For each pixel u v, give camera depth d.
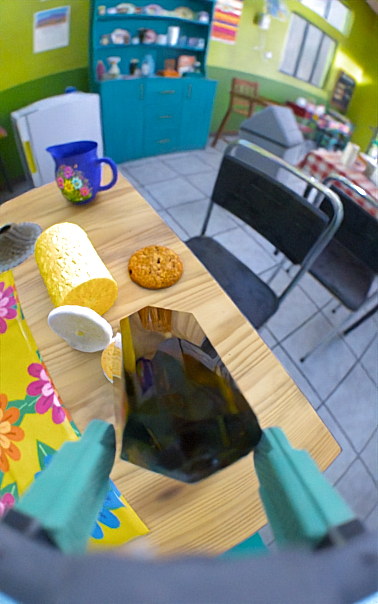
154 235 0.403
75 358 0.276
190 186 1.836
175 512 0.193
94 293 0.268
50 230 0.277
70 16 0.603
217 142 2.553
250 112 1.729
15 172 1.660
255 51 1.620
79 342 0.265
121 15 0.748
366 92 2.428
